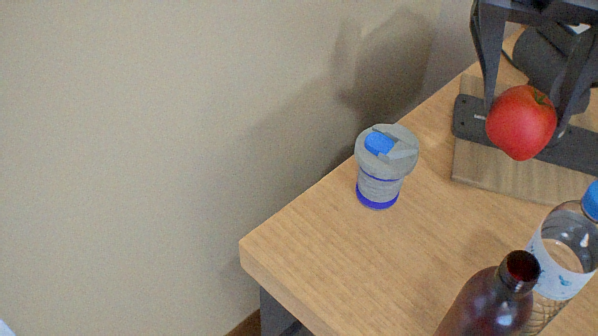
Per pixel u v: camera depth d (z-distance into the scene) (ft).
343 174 1.724
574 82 1.140
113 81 1.511
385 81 2.877
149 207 1.995
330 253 1.517
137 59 1.533
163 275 2.348
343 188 1.684
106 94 1.520
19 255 1.590
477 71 2.153
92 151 1.607
